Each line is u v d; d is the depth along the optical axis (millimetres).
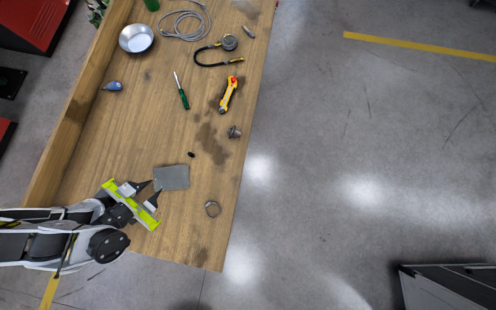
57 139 578
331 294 1281
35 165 1500
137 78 700
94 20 1376
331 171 1467
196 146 640
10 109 1611
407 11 1799
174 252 567
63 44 1753
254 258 1335
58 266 291
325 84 1635
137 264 1334
